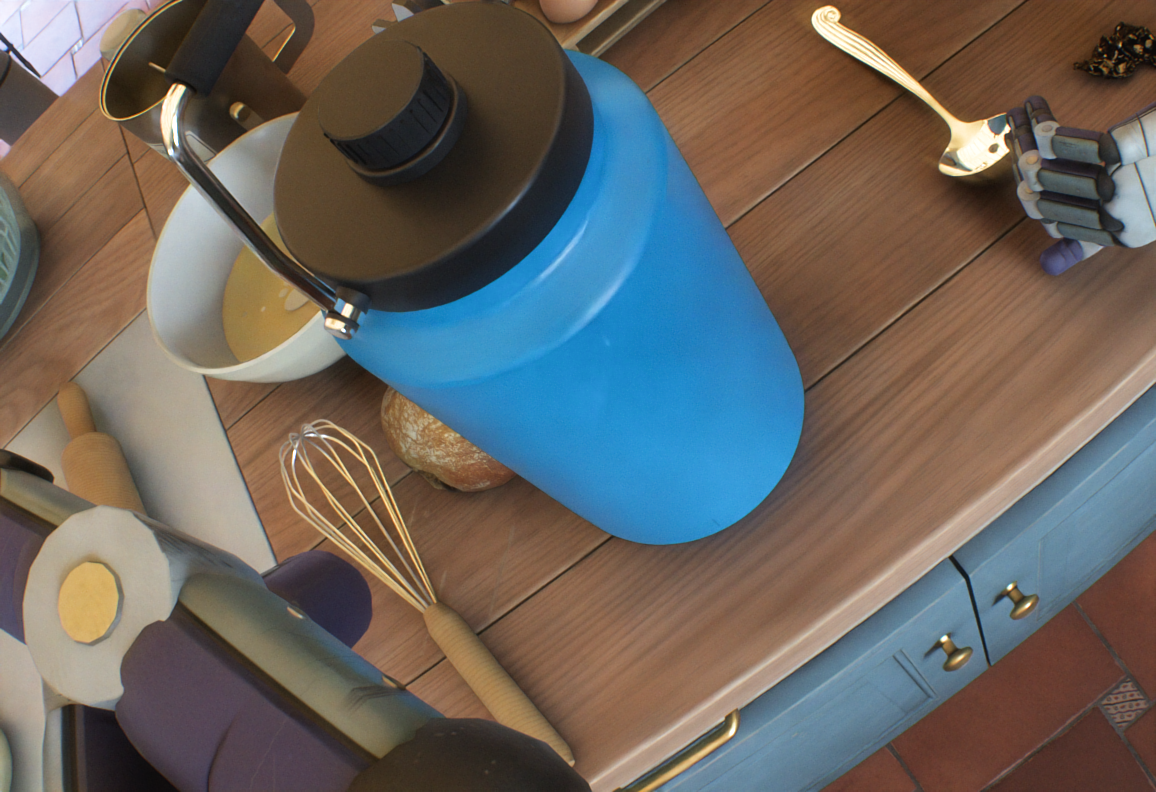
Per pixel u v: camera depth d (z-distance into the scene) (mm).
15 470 91
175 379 794
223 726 71
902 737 1320
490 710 559
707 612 553
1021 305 544
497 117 347
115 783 80
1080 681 1246
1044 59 592
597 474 465
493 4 372
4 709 747
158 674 73
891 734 1185
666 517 526
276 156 737
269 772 68
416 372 382
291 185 378
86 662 76
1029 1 612
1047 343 530
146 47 803
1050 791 1205
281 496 704
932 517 523
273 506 703
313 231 363
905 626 767
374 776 67
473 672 566
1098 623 1264
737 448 500
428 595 627
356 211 358
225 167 732
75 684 75
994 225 568
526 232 343
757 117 663
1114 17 581
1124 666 1228
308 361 653
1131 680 1216
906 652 845
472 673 566
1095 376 512
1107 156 442
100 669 75
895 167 608
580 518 606
